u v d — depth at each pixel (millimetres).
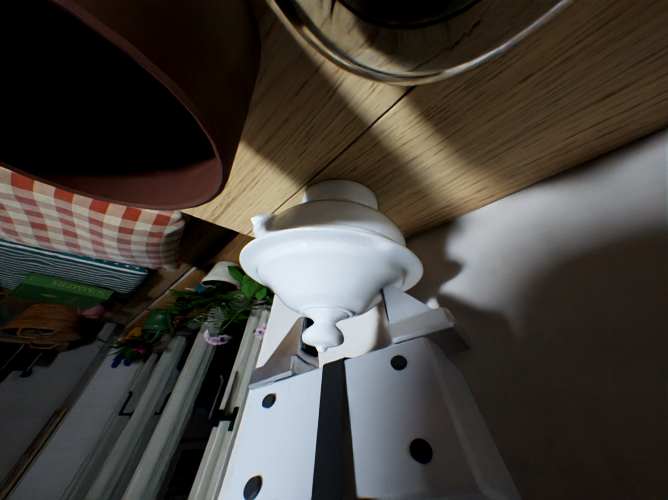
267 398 133
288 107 161
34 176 109
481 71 142
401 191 214
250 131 176
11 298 1640
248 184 217
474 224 225
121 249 738
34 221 689
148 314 1648
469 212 233
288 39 135
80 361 2838
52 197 625
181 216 675
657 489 122
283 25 131
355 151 184
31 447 2260
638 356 135
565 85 147
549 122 163
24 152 108
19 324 1606
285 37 135
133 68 144
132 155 128
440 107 157
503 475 102
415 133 171
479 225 221
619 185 168
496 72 143
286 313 397
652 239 149
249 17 122
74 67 126
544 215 189
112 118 130
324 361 290
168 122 142
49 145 114
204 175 121
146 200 119
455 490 84
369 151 183
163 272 1256
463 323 196
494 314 184
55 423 1992
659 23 130
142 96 142
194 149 134
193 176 124
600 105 156
